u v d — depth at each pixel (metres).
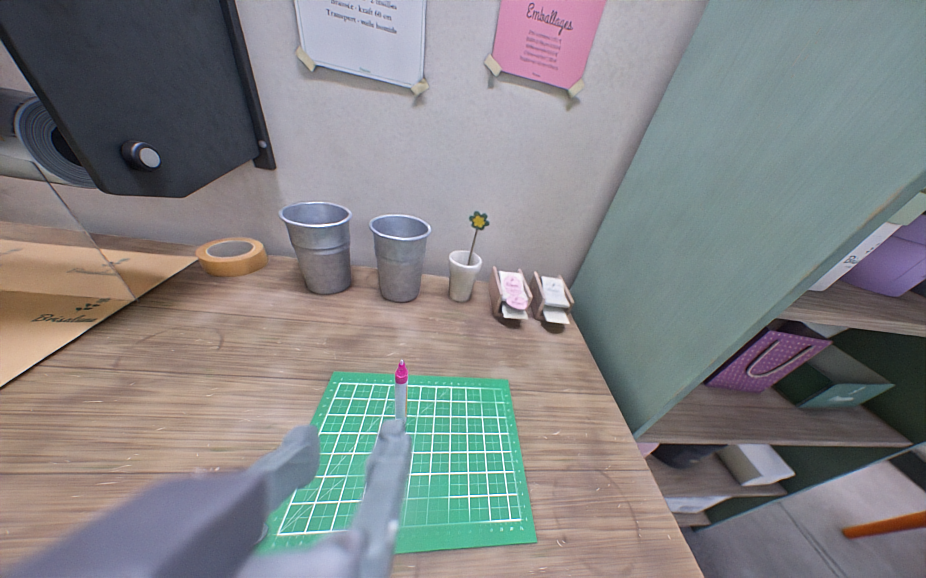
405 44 0.461
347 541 0.091
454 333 0.549
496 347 0.540
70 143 0.271
